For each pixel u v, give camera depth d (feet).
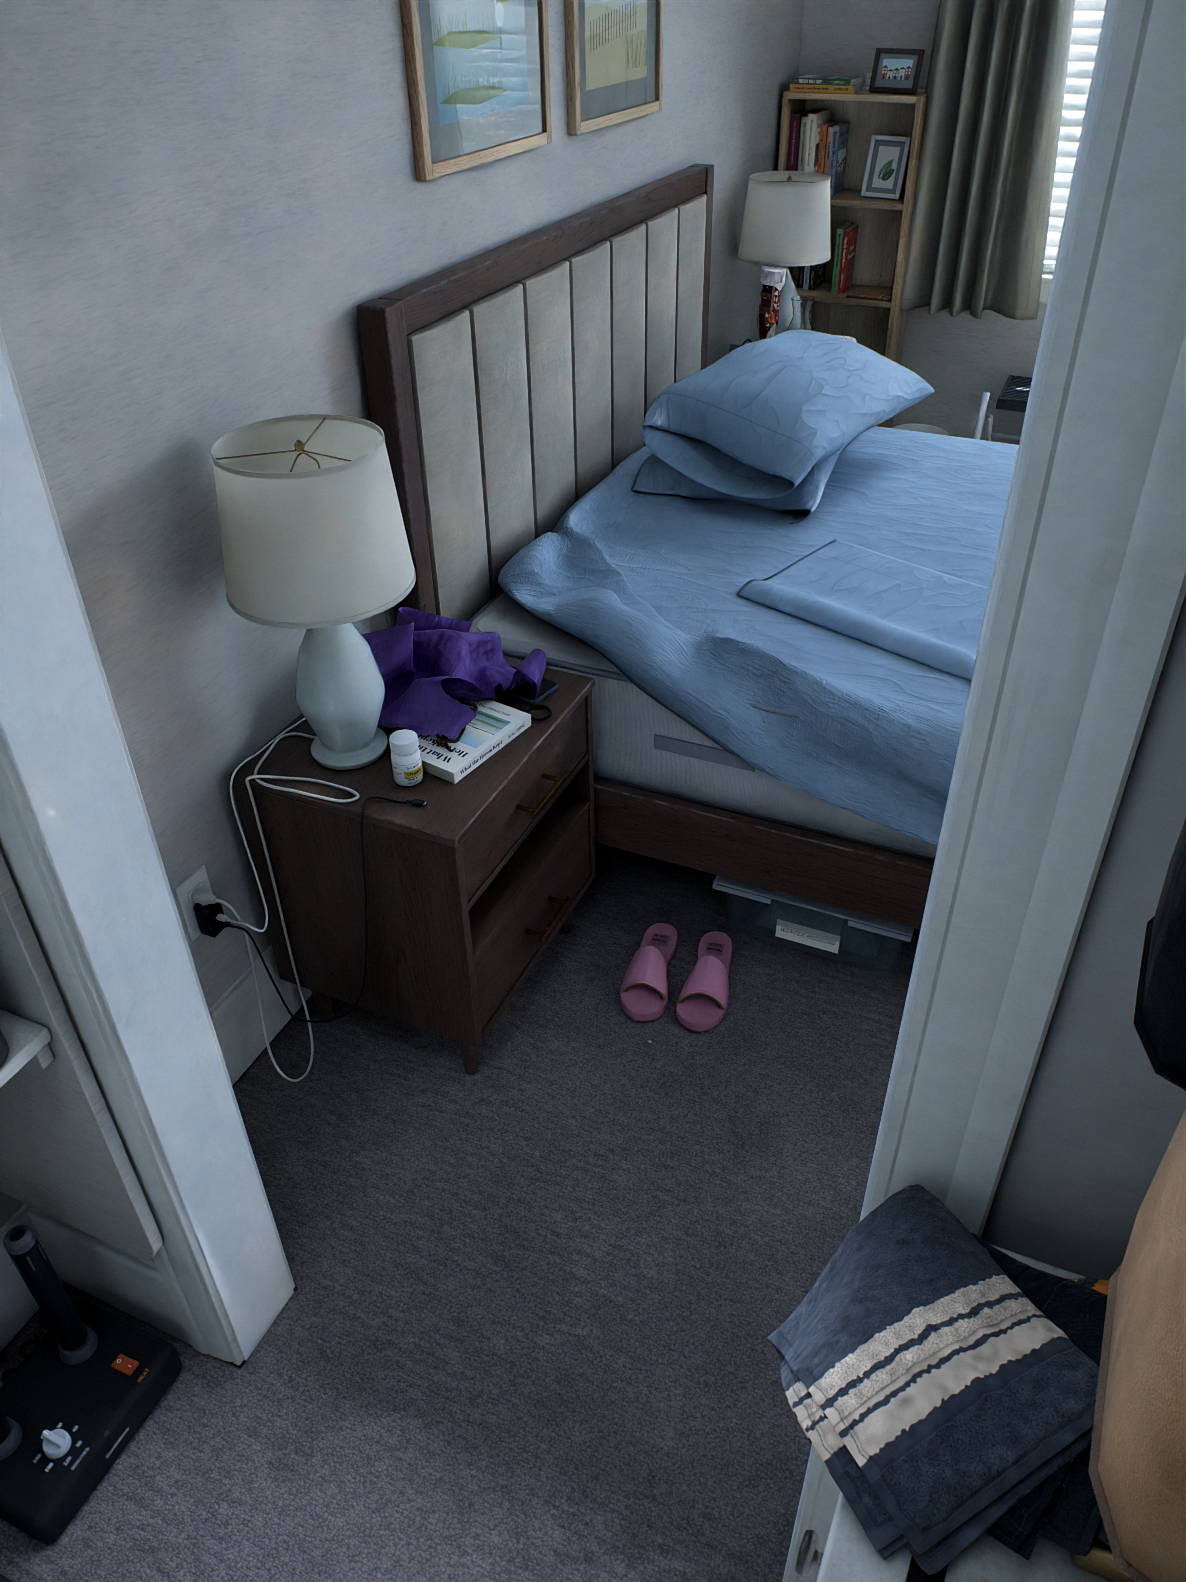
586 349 8.488
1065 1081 2.462
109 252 4.758
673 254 9.585
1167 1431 0.907
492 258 7.127
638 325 9.250
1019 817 2.105
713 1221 6.148
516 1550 4.885
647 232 9.086
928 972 2.408
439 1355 5.578
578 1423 5.310
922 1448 2.199
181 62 4.860
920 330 13.312
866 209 12.779
